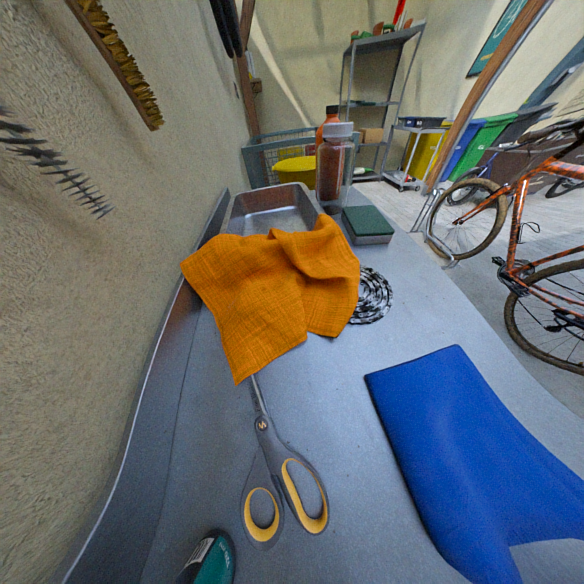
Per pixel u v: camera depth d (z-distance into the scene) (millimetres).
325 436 150
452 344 186
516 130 1997
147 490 112
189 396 185
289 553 99
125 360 157
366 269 280
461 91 1942
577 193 1982
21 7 121
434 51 1664
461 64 1764
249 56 1234
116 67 142
